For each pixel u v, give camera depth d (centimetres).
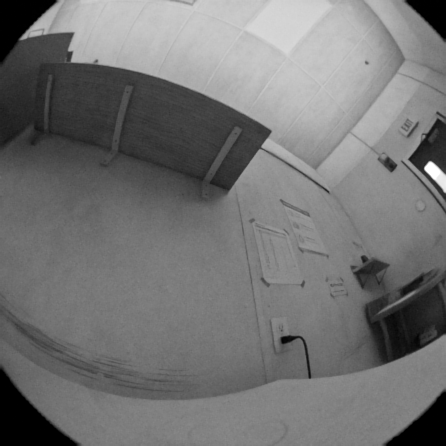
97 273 29.2
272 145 196.7
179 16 84.7
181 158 62.6
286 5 74.7
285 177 136.2
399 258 114.0
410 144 113.1
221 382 26.3
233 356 32.4
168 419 8.2
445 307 43.7
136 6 56.7
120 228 39.5
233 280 48.3
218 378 26.8
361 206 173.5
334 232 120.6
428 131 83.4
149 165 61.0
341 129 204.1
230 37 114.0
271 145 193.4
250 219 72.1
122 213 42.5
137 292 32.3
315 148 230.2
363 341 55.9
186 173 68.1
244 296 46.3
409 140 113.8
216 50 125.6
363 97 159.3
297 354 39.4
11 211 18.1
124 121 47.2
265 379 30.3
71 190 35.7
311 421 5.9
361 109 174.8
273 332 41.4
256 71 147.8
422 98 79.3
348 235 140.1
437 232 77.6
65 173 36.8
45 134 35.8
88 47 76.6
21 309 10.9
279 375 32.3
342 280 81.3
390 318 90.6
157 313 31.6
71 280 24.2
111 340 22.0
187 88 43.2
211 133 56.5
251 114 189.7
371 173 166.3
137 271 35.4
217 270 47.8
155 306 32.5
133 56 111.5
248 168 106.7
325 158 243.2
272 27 102.5
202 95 45.8
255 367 32.1
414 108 97.3
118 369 18.5
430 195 89.8
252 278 51.9
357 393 7.5
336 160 223.2
